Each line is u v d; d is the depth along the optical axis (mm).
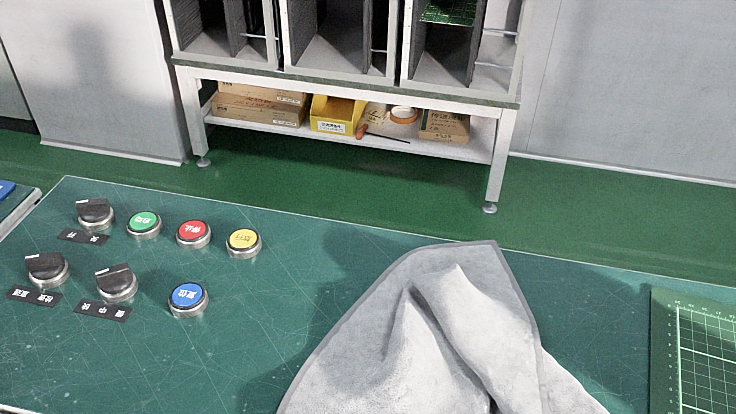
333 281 492
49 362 429
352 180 2038
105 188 577
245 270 500
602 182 2055
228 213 553
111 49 1847
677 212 1944
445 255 514
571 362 437
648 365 437
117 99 1971
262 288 485
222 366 429
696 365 434
